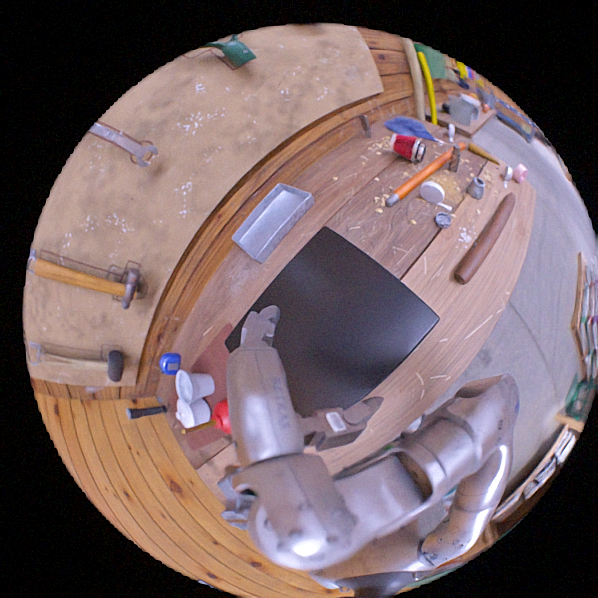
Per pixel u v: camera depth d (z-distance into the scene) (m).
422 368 0.263
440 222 0.265
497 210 0.220
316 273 0.311
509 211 0.185
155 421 0.500
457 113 0.266
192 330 0.485
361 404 0.137
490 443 0.058
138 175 0.145
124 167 0.106
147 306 0.350
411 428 0.400
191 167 0.220
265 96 0.168
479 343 0.228
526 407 0.564
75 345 0.163
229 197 0.351
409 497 0.051
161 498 0.225
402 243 0.303
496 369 0.780
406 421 0.256
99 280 0.175
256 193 0.394
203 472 0.416
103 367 0.251
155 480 0.276
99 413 0.258
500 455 0.064
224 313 0.436
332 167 0.389
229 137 0.218
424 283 0.281
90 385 0.236
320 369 0.283
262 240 0.422
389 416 0.269
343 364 0.272
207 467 0.409
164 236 0.284
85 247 0.124
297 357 0.299
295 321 0.311
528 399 0.573
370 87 0.211
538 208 0.552
